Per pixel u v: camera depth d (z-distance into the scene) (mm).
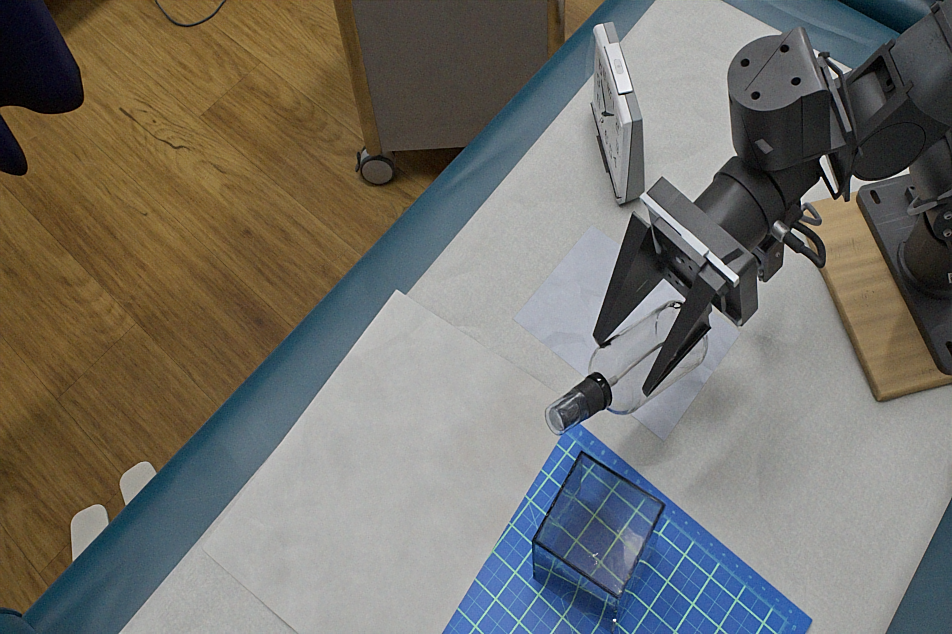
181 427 1652
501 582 741
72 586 769
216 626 741
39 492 1607
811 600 723
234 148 1963
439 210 934
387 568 751
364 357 853
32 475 1623
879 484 765
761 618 715
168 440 1641
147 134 1997
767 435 791
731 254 655
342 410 827
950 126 663
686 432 797
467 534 761
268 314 1756
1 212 1916
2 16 1275
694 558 741
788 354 827
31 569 1541
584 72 1013
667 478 778
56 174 1957
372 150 1801
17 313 1791
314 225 1852
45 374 1721
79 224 1889
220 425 833
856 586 726
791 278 865
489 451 795
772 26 1030
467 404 820
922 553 736
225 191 1908
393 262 906
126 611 754
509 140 973
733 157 699
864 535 745
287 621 737
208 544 775
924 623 713
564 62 1023
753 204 677
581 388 704
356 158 1930
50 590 774
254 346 1724
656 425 801
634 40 1029
